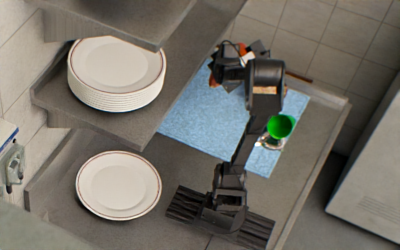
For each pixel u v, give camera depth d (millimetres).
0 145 1454
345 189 2781
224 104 2254
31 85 1610
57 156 1950
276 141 2155
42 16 1494
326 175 3173
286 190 2047
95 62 1609
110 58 1617
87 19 1320
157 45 1272
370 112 2964
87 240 1950
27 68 1547
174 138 2169
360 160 2617
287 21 2847
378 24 2628
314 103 2257
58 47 1649
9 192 1580
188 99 2269
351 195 2788
